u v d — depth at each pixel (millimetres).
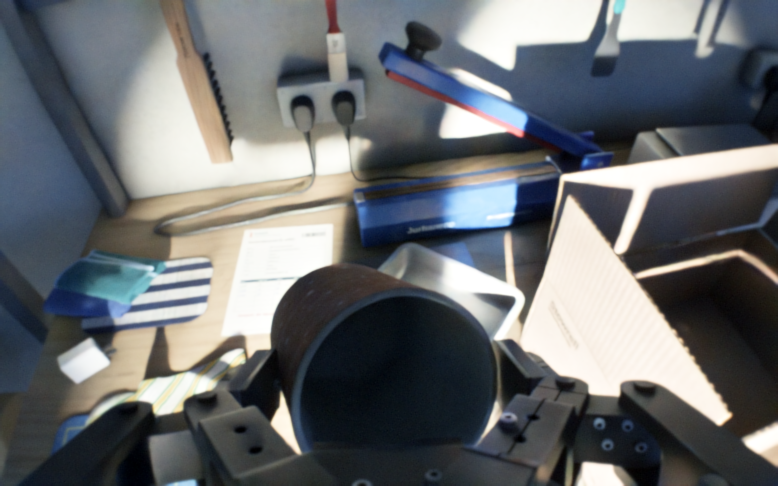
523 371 120
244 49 645
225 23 613
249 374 126
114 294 597
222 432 82
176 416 108
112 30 588
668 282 532
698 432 80
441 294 134
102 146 718
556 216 417
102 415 98
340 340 215
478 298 600
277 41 645
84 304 603
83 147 657
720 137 697
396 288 130
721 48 751
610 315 345
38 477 72
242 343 573
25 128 665
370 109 752
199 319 603
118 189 754
